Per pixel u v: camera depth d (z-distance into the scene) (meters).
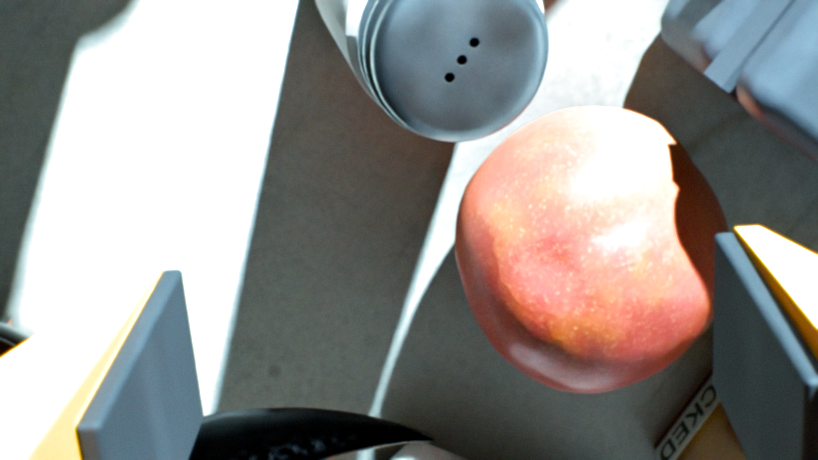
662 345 0.321
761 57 0.281
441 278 0.385
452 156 0.370
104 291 0.115
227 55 0.351
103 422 0.093
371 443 0.281
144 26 0.345
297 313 0.384
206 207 0.368
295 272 0.379
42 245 0.367
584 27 0.359
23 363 0.099
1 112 0.350
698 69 0.322
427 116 0.250
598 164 0.311
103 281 0.373
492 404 0.405
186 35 0.347
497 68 0.247
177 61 0.350
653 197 0.312
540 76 0.250
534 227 0.311
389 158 0.368
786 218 0.390
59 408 0.090
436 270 0.384
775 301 0.104
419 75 0.246
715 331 0.122
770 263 0.109
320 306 0.384
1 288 0.371
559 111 0.339
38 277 0.371
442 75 0.247
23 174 0.358
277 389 0.394
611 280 0.307
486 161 0.338
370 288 0.384
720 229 0.327
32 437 0.085
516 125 0.368
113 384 0.099
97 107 0.353
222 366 0.389
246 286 0.379
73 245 0.368
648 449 0.418
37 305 0.374
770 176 0.383
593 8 0.357
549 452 0.414
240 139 0.361
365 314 0.387
